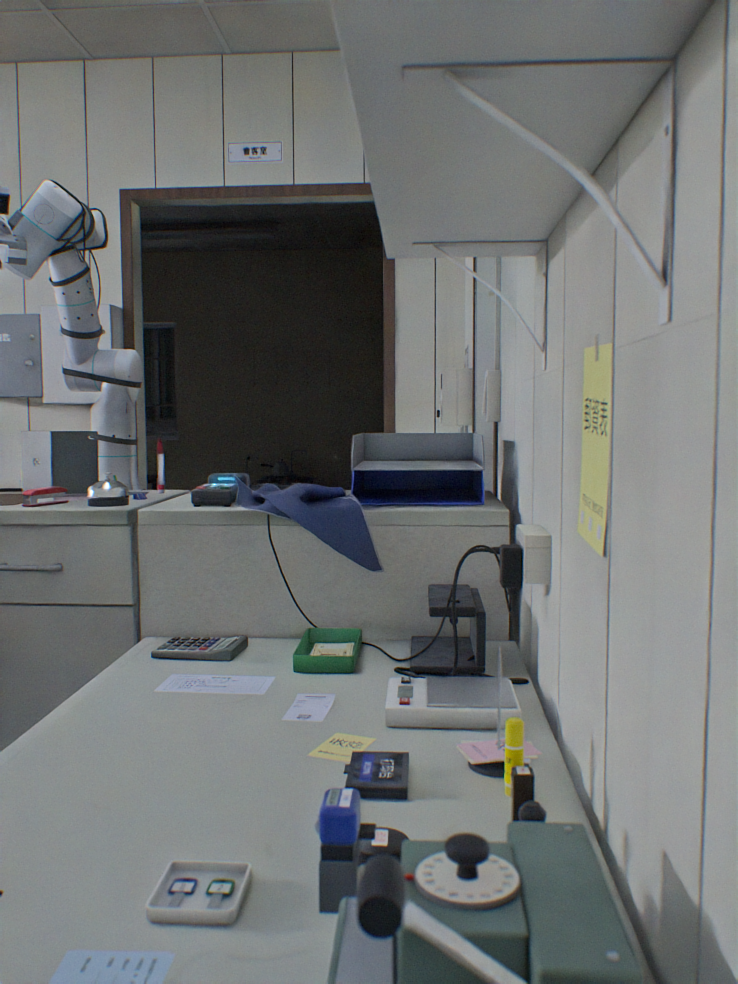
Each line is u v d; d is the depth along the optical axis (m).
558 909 0.559
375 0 0.542
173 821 0.904
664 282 0.647
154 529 1.675
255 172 3.792
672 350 0.644
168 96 3.788
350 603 1.661
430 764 1.050
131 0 3.255
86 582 1.714
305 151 3.769
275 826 0.892
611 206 0.645
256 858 0.827
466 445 2.006
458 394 3.239
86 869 0.807
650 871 0.702
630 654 0.774
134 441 2.534
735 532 0.514
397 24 0.575
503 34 0.591
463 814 0.917
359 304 8.155
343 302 8.164
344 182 3.770
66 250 2.323
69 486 2.016
